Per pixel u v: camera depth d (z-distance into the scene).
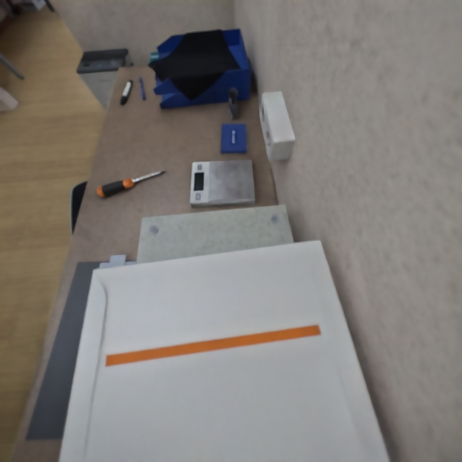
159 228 0.356
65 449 0.194
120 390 0.213
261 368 0.218
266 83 0.638
